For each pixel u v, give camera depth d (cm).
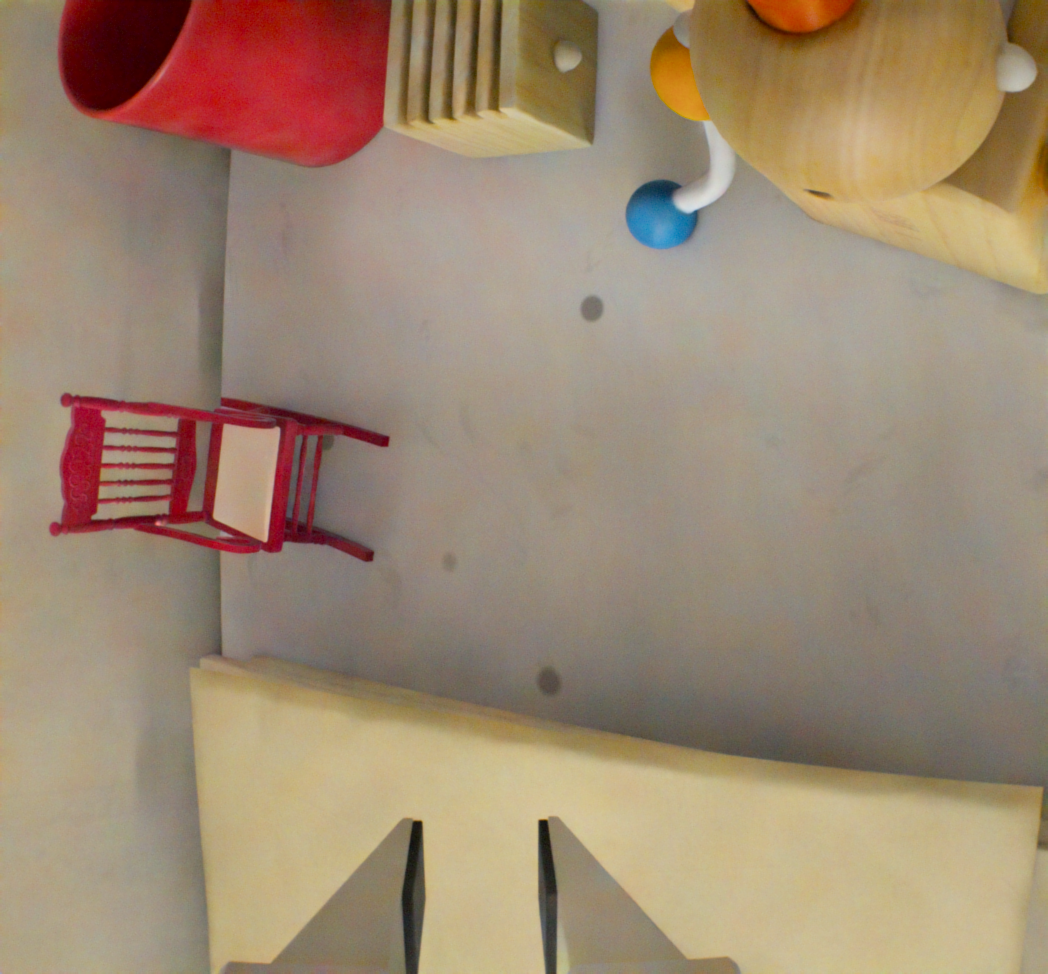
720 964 14.4
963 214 20.7
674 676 31.9
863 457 28.6
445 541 36.6
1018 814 22.8
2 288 36.5
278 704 36.2
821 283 29.1
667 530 32.0
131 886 41.6
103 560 40.7
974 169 19.8
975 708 26.9
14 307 37.0
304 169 40.2
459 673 36.4
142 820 42.2
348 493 39.1
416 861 19.2
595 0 32.8
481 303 35.6
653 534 32.2
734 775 26.9
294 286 40.5
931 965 23.9
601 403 33.1
